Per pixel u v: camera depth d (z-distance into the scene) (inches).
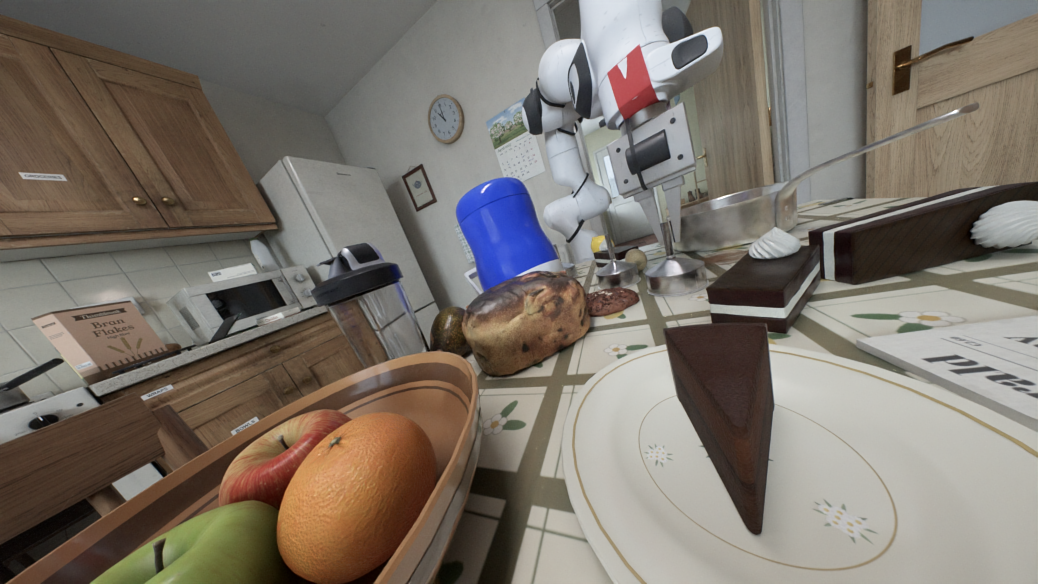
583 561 4.25
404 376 9.60
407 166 77.00
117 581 3.83
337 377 49.53
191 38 49.26
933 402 4.14
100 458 9.29
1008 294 6.47
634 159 12.18
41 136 33.45
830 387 5.12
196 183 45.18
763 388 4.35
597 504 4.41
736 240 16.85
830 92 42.16
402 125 72.78
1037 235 7.03
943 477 3.48
